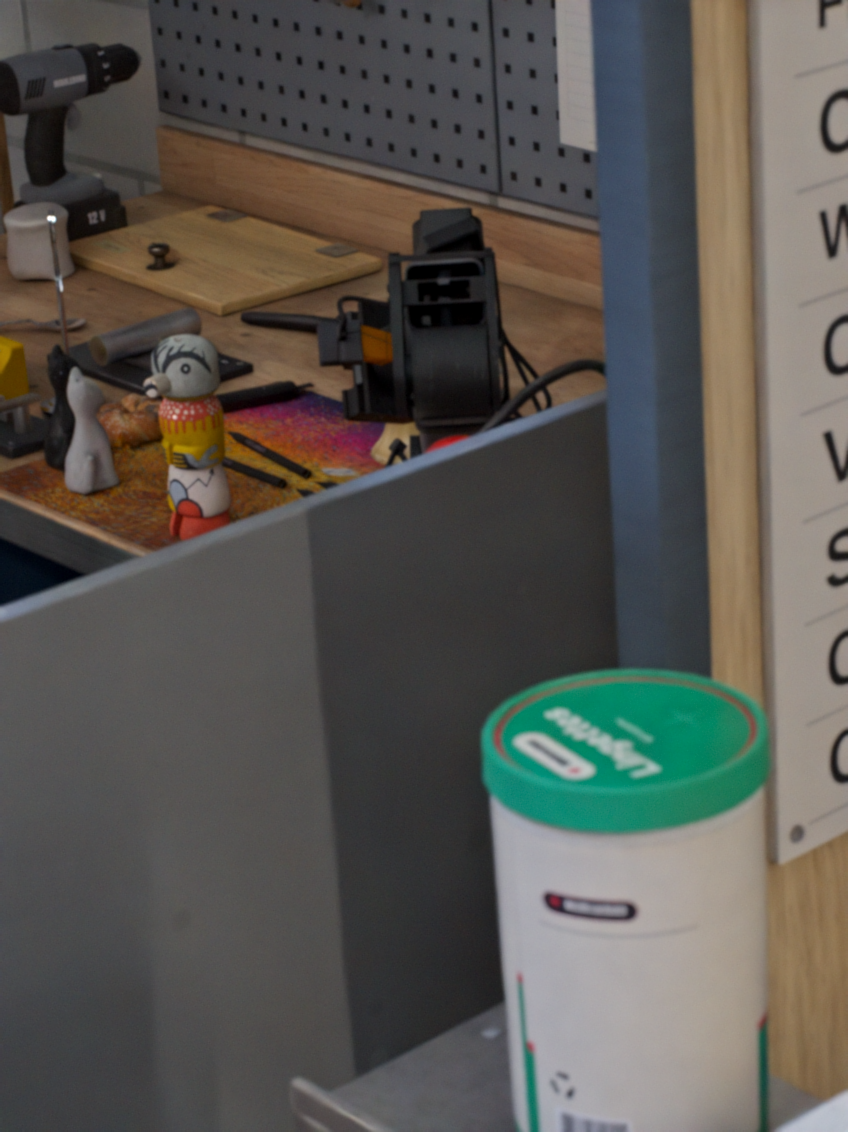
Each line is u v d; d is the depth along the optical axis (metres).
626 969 1.086
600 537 1.620
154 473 2.858
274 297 3.332
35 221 3.425
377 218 3.479
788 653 1.372
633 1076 1.104
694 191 1.253
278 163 3.592
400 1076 1.230
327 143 3.512
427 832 1.590
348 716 1.532
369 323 2.621
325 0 3.435
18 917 1.424
